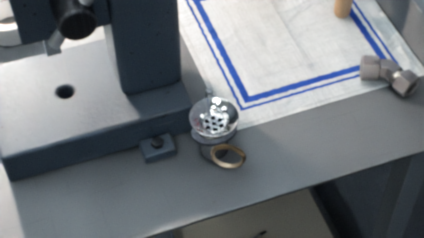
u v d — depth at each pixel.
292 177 1.084
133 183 1.080
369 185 1.731
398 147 1.116
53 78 1.126
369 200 1.756
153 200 1.062
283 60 1.226
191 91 1.188
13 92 1.110
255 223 1.822
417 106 1.164
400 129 1.137
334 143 1.121
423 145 1.118
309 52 1.237
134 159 1.106
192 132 1.083
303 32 1.266
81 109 1.089
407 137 1.127
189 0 1.317
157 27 1.012
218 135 1.037
